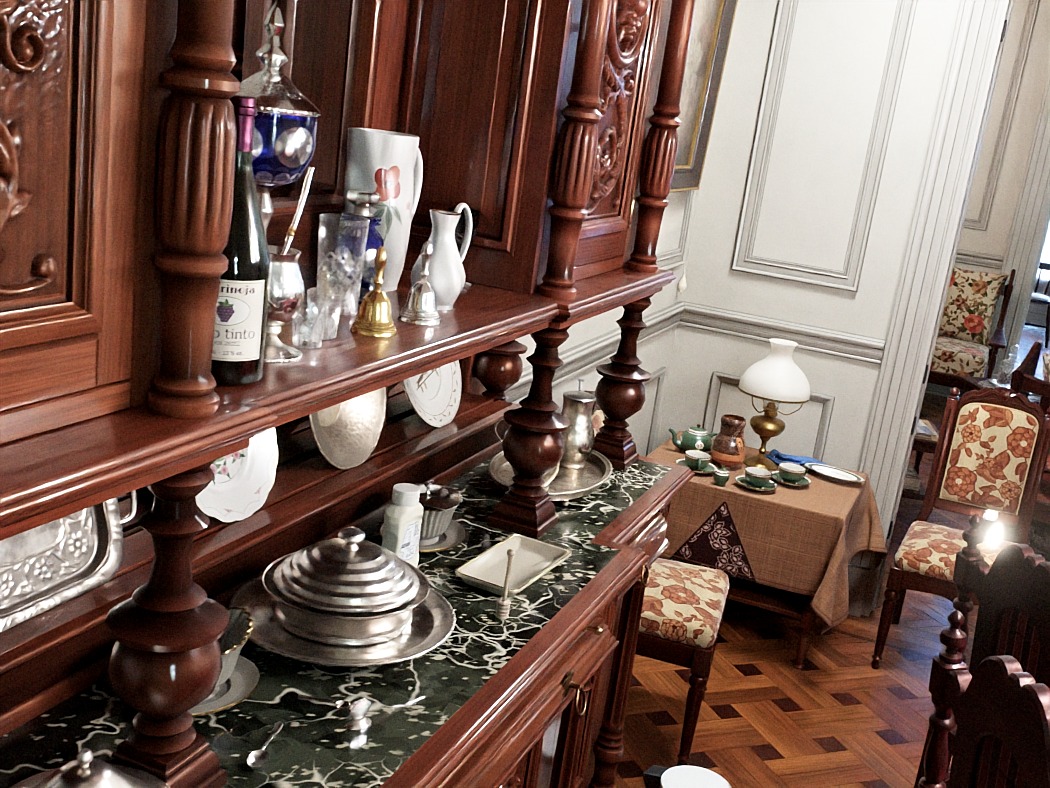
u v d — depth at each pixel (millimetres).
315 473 1962
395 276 1845
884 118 4109
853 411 4358
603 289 2134
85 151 959
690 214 4325
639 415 4336
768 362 4119
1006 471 4140
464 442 2335
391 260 1822
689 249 4477
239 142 1165
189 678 1152
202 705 1386
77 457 958
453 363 2420
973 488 4185
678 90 2332
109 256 1029
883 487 4355
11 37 879
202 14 1002
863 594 4438
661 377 4481
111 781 1063
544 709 1723
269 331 1343
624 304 2261
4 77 881
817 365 4377
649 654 3225
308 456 2061
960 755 1888
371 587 1537
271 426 1239
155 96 1039
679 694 3700
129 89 1007
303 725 1388
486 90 1936
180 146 1023
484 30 1917
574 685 1802
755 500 3881
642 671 3818
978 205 8209
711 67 4053
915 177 4115
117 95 995
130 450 990
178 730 1192
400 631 1578
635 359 2479
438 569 1876
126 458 981
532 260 1970
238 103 1154
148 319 1096
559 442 2047
